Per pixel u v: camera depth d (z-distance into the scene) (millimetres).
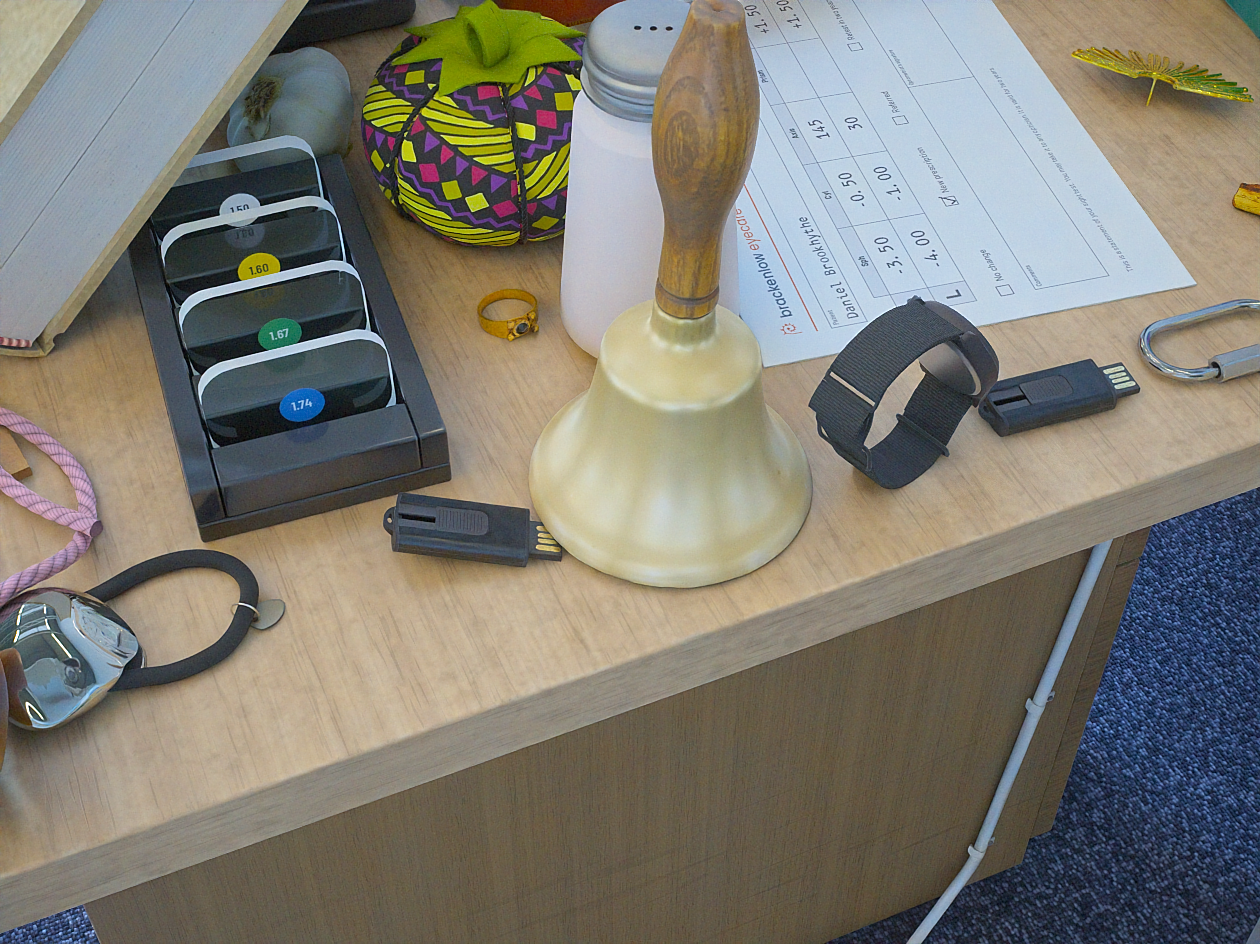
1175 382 557
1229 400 552
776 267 592
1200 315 571
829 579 505
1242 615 1417
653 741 951
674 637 491
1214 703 1360
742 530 501
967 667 1033
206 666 480
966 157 631
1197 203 616
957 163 629
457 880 969
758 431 498
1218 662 1386
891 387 556
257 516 512
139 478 530
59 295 556
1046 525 525
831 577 505
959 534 516
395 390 534
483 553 500
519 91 564
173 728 471
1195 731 1343
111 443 540
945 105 652
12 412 537
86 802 456
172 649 488
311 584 503
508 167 560
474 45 571
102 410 549
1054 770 1183
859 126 643
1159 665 1384
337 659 486
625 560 498
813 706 993
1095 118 648
